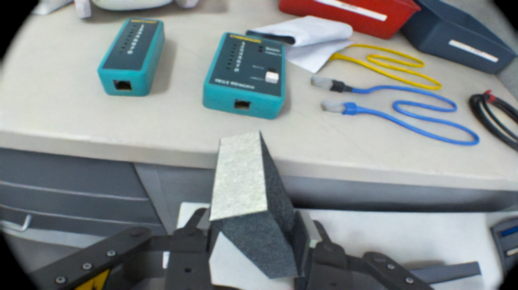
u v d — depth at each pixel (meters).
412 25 0.409
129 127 0.170
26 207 0.350
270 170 0.145
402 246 0.267
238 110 0.198
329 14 0.356
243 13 0.332
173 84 0.208
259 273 0.218
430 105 0.281
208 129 0.186
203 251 0.083
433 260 0.264
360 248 0.255
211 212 0.109
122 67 0.170
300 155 0.191
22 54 0.191
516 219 0.275
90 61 0.204
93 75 0.194
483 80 0.414
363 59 0.325
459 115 0.297
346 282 0.067
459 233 0.297
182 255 0.071
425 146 0.236
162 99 0.194
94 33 0.231
